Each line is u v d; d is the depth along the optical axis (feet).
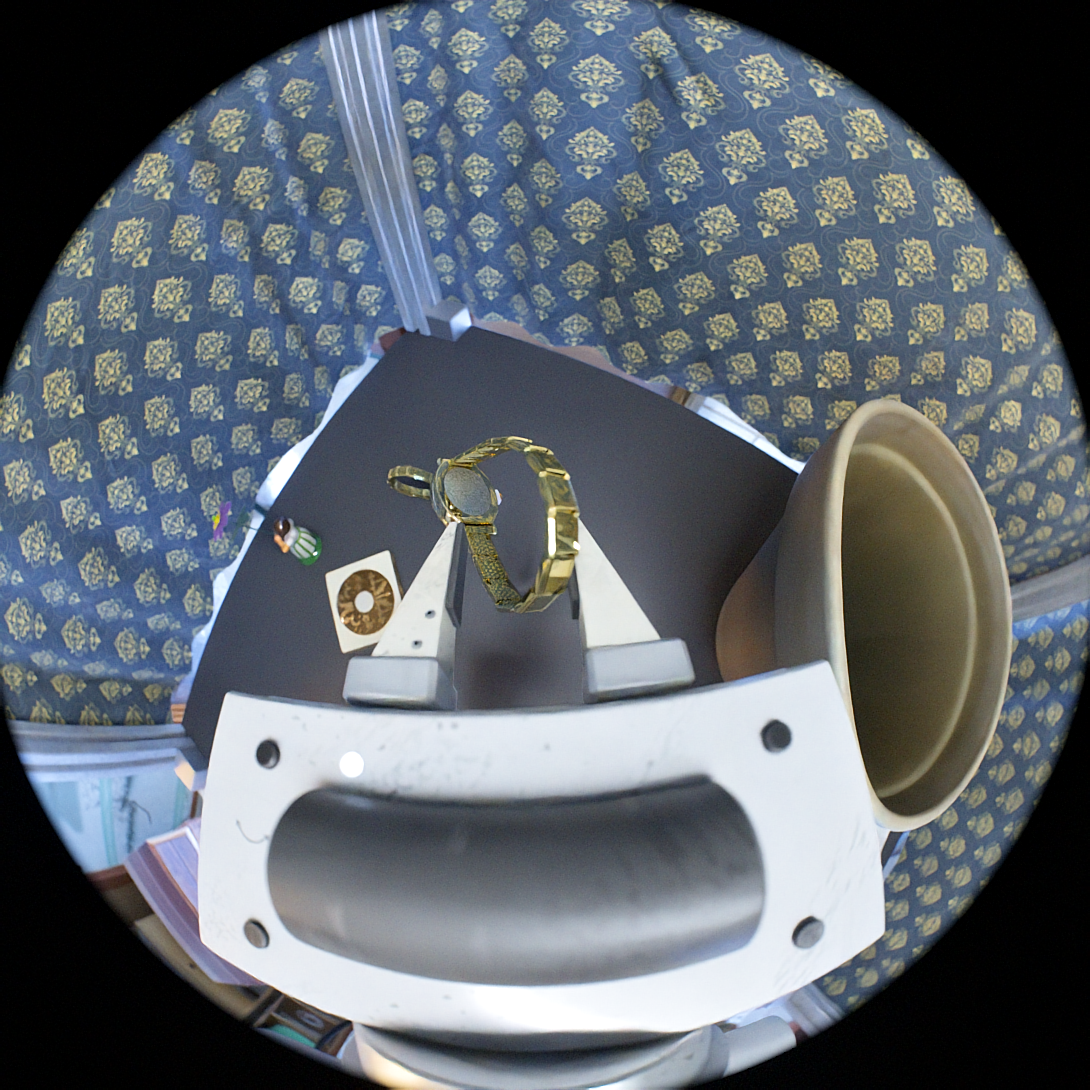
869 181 0.254
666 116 0.374
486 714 0.198
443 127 0.564
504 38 0.226
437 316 1.237
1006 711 0.479
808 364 0.848
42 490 0.257
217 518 0.723
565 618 1.045
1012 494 0.493
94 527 0.475
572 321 1.200
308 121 0.361
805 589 0.415
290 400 1.034
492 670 1.003
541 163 0.617
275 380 0.926
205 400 0.748
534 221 0.831
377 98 0.361
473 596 1.061
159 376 0.549
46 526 0.284
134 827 1.512
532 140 0.555
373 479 1.166
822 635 0.364
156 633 0.794
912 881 0.470
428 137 0.613
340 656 1.005
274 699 0.200
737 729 0.175
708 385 1.206
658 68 0.247
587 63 0.275
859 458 0.596
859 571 0.853
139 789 1.815
